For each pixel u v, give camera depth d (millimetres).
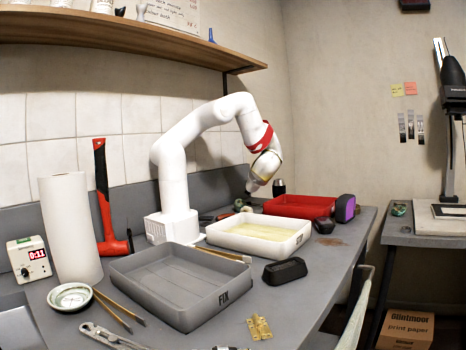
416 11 1017
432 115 1105
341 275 449
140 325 328
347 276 474
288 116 1614
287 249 550
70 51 559
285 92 1582
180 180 682
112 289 429
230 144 1140
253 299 406
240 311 373
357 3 1243
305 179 1665
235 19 1154
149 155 760
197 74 971
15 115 452
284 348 275
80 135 613
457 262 1041
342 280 435
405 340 915
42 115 516
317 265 507
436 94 1067
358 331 399
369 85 1320
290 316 347
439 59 937
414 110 1172
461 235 650
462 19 825
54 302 331
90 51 611
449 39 929
